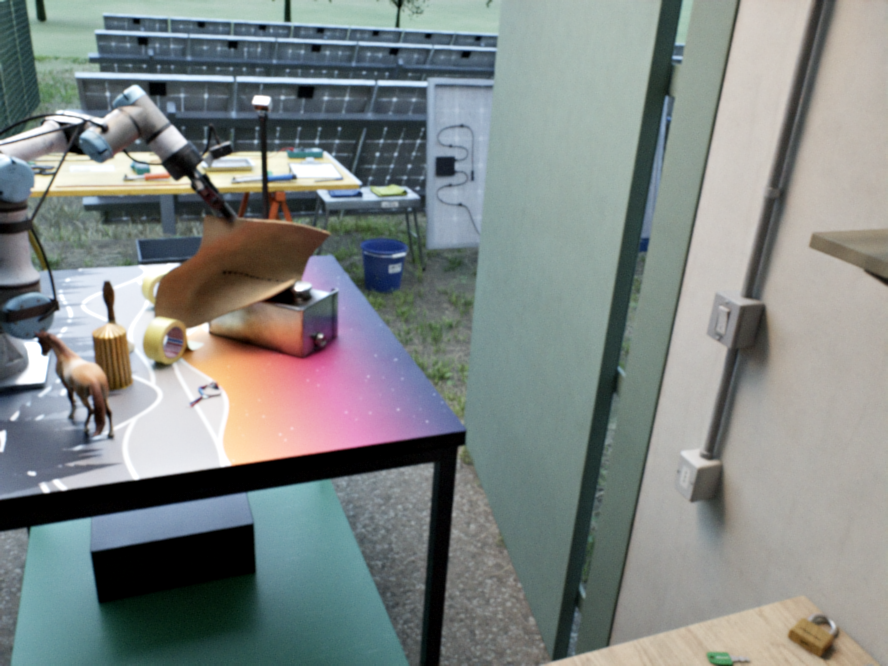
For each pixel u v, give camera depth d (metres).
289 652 1.796
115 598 1.908
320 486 2.400
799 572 1.269
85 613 1.865
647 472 1.647
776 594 1.323
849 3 1.087
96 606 1.888
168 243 4.620
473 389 2.931
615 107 1.630
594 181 1.748
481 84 4.511
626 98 1.577
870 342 1.104
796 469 1.256
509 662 2.101
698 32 1.373
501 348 2.535
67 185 3.202
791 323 1.238
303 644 1.820
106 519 1.944
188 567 1.949
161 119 1.493
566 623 2.048
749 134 1.287
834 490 1.187
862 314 1.113
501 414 2.550
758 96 1.261
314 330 1.685
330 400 1.508
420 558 2.465
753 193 1.290
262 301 1.657
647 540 1.669
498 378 2.578
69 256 4.850
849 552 1.171
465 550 2.513
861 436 1.133
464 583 2.373
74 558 2.037
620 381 1.738
